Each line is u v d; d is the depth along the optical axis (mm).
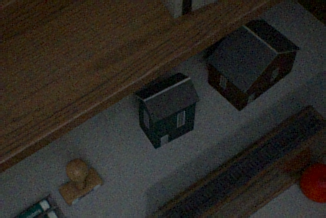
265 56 917
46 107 654
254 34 929
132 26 711
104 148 949
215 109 981
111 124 973
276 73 973
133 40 700
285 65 977
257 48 924
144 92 893
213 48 1025
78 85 668
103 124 973
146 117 912
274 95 992
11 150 627
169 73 994
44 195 901
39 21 720
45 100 659
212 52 1033
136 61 683
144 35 703
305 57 1031
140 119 947
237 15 715
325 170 855
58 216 888
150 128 918
